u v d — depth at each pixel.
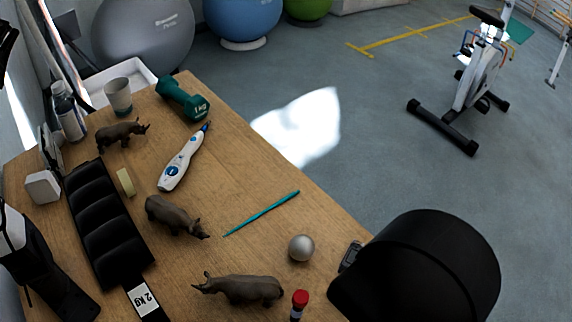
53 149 0.567
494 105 2.199
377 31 2.922
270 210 0.576
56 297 0.396
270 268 0.500
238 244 0.527
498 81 2.504
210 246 0.521
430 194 1.559
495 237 1.371
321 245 0.531
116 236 0.493
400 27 3.074
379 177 1.627
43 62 1.877
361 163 1.689
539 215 1.457
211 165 0.643
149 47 1.694
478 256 0.147
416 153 1.761
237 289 0.420
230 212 0.570
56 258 0.471
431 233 0.162
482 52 1.572
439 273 0.199
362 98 2.094
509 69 2.749
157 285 0.465
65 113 0.604
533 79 2.700
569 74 3.135
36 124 1.365
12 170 0.604
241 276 0.435
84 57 1.459
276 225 0.555
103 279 0.443
